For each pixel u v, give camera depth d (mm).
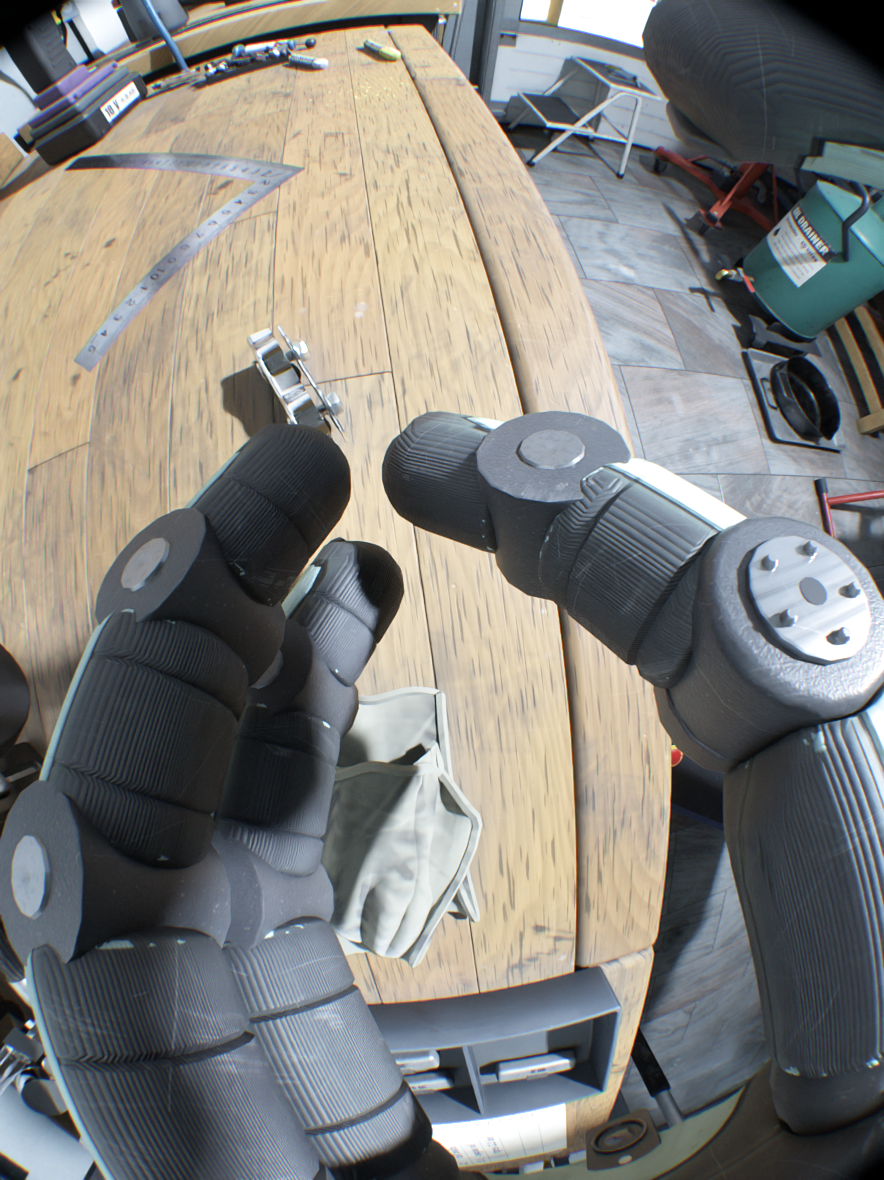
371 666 140
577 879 146
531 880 142
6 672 91
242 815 57
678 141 866
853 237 381
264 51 117
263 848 56
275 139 136
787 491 1008
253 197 137
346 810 109
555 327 140
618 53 449
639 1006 145
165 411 138
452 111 138
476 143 139
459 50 568
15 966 116
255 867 52
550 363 140
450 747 141
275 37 135
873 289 476
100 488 138
